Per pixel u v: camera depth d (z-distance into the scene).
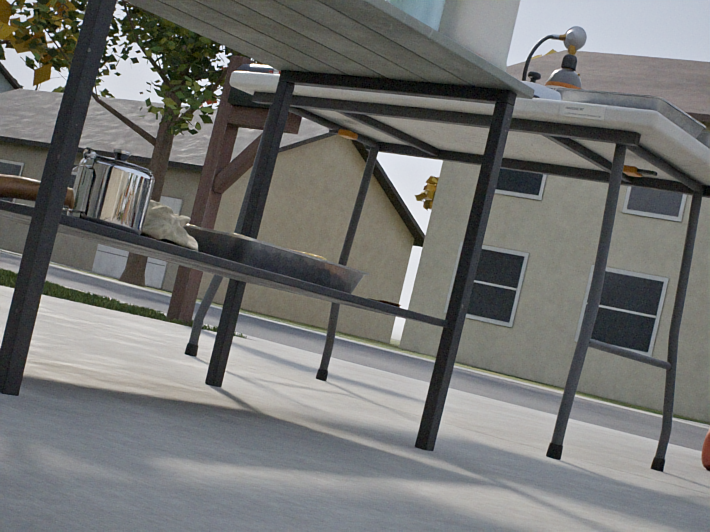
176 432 1.484
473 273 2.120
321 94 3.173
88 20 1.444
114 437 1.297
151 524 0.879
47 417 1.316
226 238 1.916
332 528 1.059
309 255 1.994
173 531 0.874
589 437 4.125
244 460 1.379
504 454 2.430
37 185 1.797
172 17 2.180
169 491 1.043
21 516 0.790
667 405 3.070
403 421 2.719
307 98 3.243
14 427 1.178
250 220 2.411
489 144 2.127
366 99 3.091
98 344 2.792
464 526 1.265
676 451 4.638
